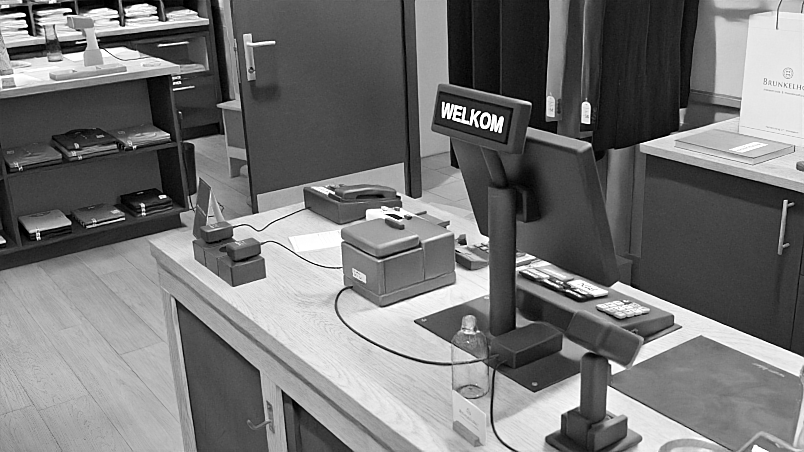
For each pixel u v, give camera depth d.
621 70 3.166
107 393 3.413
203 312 2.031
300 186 4.911
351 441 1.545
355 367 1.578
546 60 3.511
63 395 3.413
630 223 3.910
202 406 2.248
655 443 1.327
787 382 1.466
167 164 5.147
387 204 2.326
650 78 3.264
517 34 3.395
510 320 1.608
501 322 1.606
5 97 4.336
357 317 1.765
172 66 4.768
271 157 4.768
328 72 4.813
